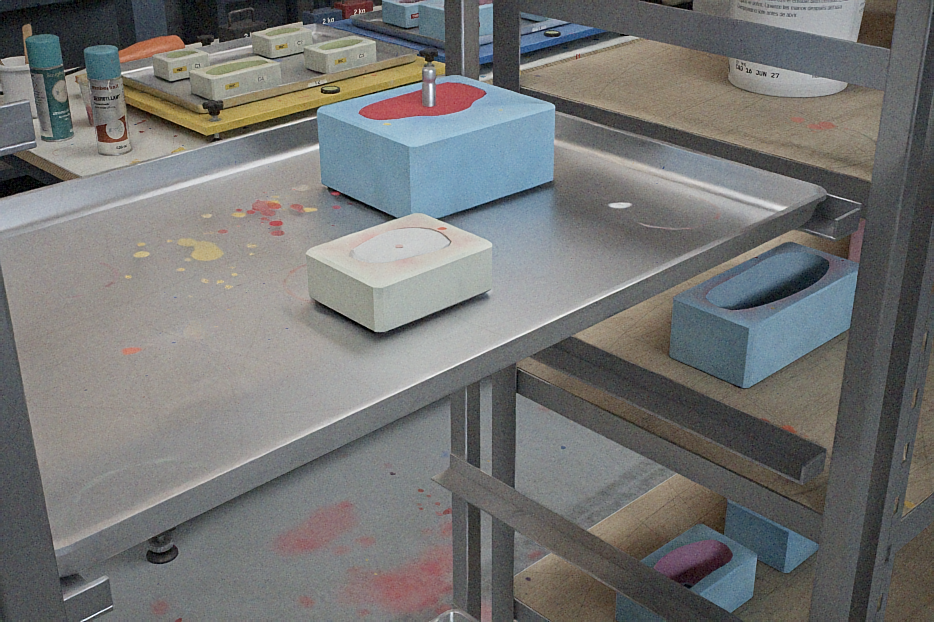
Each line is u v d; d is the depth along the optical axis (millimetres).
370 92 2718
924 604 1409
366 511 2907
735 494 1121
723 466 1124
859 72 898
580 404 1236
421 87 971
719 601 1366
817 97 1118
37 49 2449
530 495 2960
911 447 1001
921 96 818
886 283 875
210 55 2936
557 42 3089
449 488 1296
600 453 3123
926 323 943
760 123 1051
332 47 2848
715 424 1023
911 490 1087
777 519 1094
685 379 1266
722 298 1307
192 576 2697
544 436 3196
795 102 1105
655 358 1307
